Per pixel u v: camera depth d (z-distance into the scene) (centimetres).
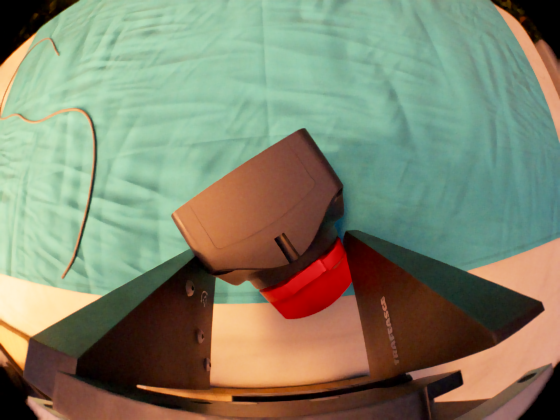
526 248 15.7
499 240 15.8
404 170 16.1
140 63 16.8
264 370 15.1
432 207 15.9
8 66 17.8
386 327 6.7
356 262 10.1
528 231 15.8
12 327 14.6
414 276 5.1
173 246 15.6
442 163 16.2
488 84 17.0
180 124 16.3
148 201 15.9
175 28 17.1
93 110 16.4
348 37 17.0
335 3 17.4
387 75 16.7
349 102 16.5
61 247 15.5
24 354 13.3
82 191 15.9
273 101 16.4
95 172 16.0
